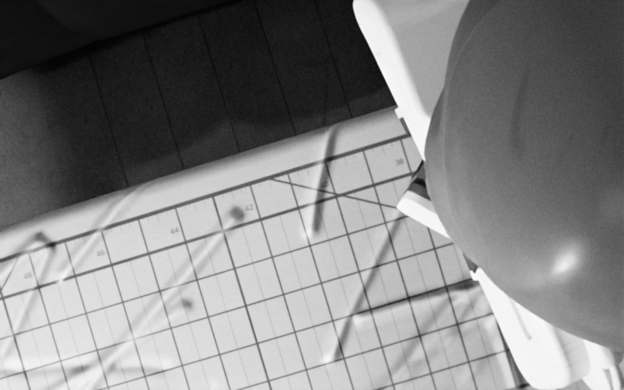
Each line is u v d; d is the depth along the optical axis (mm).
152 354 802
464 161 340
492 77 322
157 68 1757
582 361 505
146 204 805
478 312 784
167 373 801
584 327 316
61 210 815
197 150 1749
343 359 791
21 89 1774
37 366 809
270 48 1743
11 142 1773
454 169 354
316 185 795
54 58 1770
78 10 1332
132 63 1760
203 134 1749
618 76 286
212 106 1749
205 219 801
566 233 292
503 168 313
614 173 281
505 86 315
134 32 1761
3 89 1776
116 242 806
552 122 296
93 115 1763
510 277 324
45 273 810
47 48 1515
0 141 1774
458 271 786
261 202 798
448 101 357
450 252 787
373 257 791
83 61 1767
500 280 337
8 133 1774
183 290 801
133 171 1756
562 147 292
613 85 286
